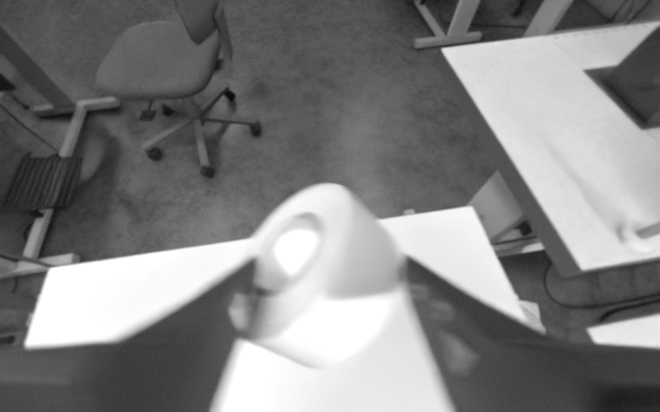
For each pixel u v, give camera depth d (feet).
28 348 0.170
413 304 0.361
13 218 4.346
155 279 1.210
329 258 0.349
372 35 6.541
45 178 4.316
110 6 7.407
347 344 0.362
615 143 1.629
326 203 0.434
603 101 1.798
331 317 0.332
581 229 1.372
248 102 5.516
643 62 1.589
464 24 5.948
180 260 1.250
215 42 3.884
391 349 1.063
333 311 0.330
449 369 0.285
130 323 1.125
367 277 0.351
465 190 4.439
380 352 1.058
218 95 5.121
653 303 3.569
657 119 1.671
